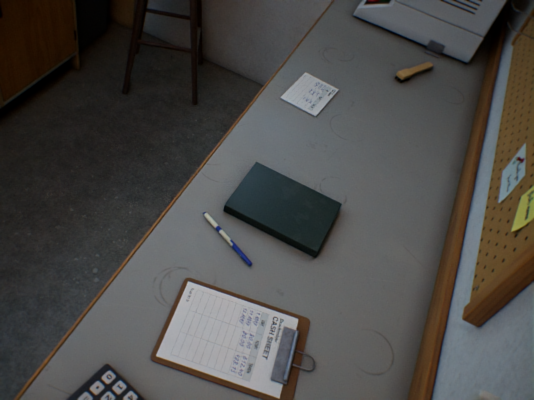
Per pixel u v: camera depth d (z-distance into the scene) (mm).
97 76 2587
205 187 1082
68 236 1962
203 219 1027
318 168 1191
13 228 1934
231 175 1119
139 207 2119
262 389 827
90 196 2103
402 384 887
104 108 2450
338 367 883
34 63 2248
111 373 785
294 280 979
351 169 1212
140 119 2453
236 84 2781
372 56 1556
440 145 1343
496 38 1718
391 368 903
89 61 2648
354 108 1369
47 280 1829
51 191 2079
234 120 2589
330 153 1233
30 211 1998
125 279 906
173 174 2273
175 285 919
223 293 924
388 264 1051
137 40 2362
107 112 2436
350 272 1018
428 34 1619
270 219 1034
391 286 1017
